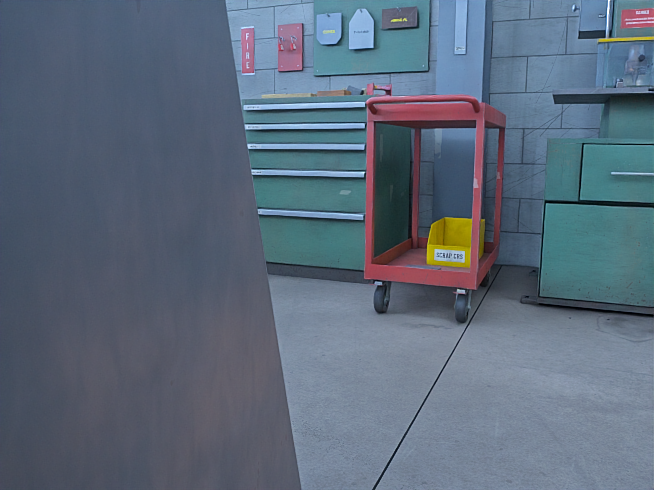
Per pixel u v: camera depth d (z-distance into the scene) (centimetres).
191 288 17.8
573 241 238.3
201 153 17.8
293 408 150.8
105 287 14.4
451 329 218.3
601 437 135.5
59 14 12.5
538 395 159.3
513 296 268.1
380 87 306.8
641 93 222.1
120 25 14.2
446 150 314.5
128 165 14.9
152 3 15.3
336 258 293.1
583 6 247.6
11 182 11.7
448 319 231.2
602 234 233.6
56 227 12.9
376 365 181.4
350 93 296.0
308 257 299.2
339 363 182.9
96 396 14.3
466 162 311.3
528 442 133.4
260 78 384.8
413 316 235.1
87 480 14.2
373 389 163.2
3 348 11.8
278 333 212.3
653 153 222.0
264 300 22.4
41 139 12.3
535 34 315.7
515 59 321.7
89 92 13.5
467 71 304.0
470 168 311.0
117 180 14.5
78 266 13.5
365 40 348.2
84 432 14.0
